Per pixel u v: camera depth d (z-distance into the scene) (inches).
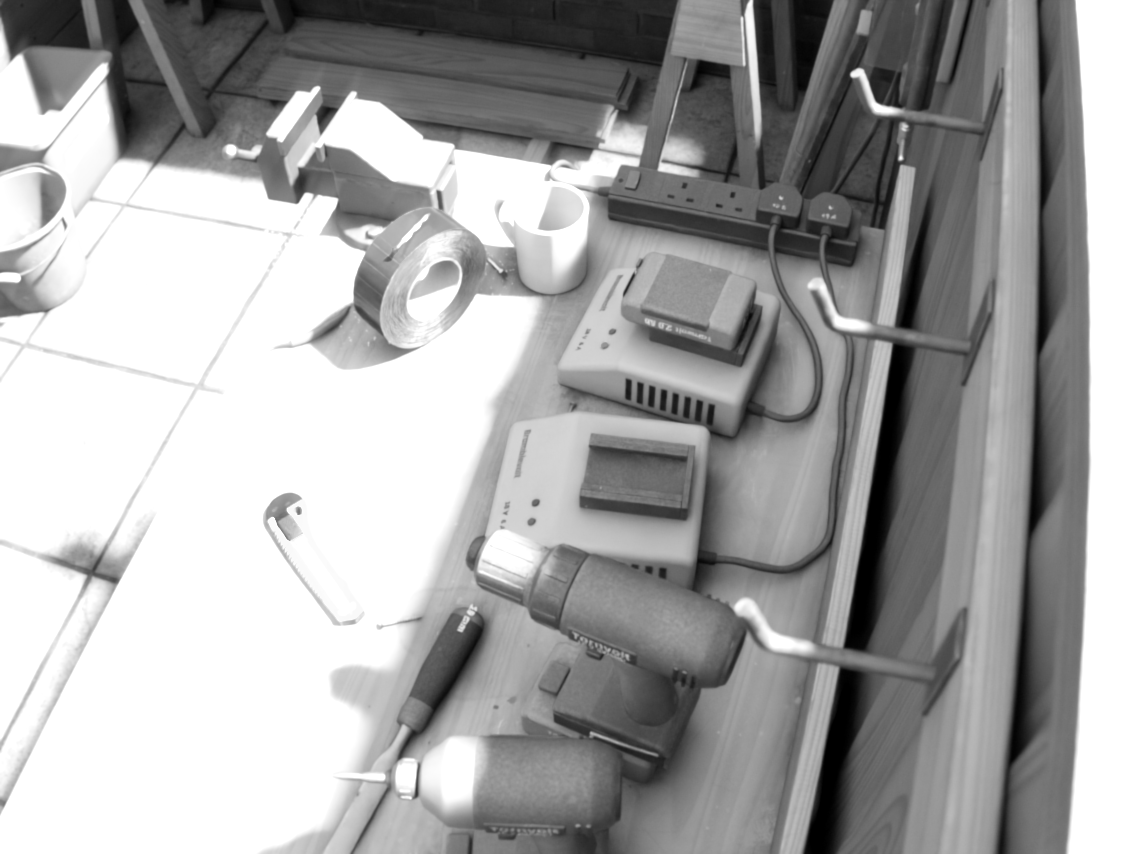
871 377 41.44
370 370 46.82
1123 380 15.07
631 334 44.48
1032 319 19.43
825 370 46.72
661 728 34.04
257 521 42.44
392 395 46.03
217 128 110.89
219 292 97.15
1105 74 19.37
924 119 25.58
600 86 109.11
